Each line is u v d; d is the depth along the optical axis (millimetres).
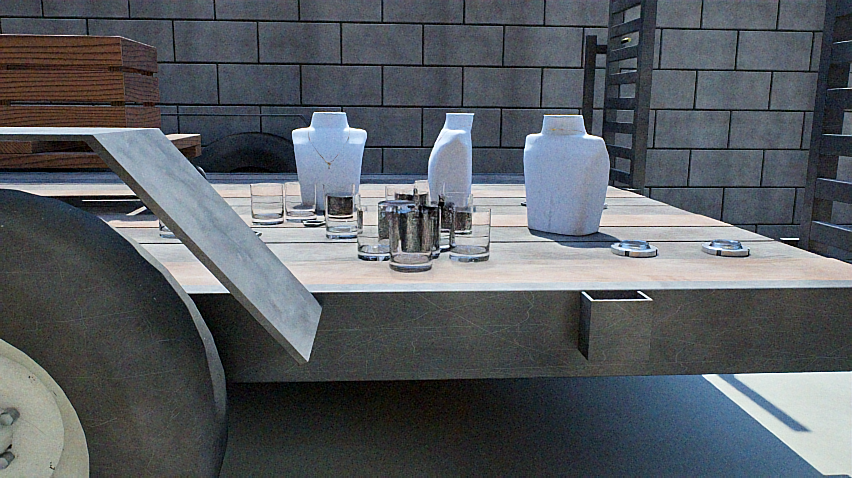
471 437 1640
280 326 841
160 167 884
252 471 1477
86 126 1838
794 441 1632
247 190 2382
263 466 1498
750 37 3378
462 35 3283
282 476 1458
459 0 3252
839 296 1126
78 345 826
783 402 1852
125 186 2494
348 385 1941
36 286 809
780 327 1130
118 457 862
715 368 1136
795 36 3392
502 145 3397
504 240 1524
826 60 1497
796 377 2027
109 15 3159
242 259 900
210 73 3239
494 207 2045
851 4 1417
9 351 898
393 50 3275
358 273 1201
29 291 807
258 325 1069
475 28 3281
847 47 1430
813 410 1803
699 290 1107
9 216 823
